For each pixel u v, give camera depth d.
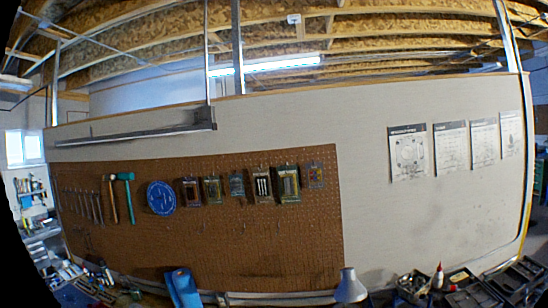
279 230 1.087
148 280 1.111
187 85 3.203
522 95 1.064
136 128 1.157
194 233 1.105
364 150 1.102
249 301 1.104
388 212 1.088
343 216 1.098
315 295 1.090
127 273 1.118
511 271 0.893
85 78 2.690
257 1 1.970
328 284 1.068
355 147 1.105
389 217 1.087
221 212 1.102
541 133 3.031
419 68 4.893
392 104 1.102
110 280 1.062
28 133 1.844
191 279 1.025
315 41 3.166
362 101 1.109
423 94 1.096
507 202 1.051
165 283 1.023
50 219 1.869
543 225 1.931
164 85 3.221
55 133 1.195
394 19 2.520
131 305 0.546
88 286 0.924
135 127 1.157
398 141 1.092
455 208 1.070
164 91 3.218
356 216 1.095
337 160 1.107
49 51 1.410
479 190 1.066
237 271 1.090
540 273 0.637
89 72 2.689
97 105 3.278
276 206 1.091
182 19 1.998
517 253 1.027
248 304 1.103
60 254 1.869
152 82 3.232
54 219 1.913
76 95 2.959
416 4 1.908
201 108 1.101
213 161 1.110
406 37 3.112
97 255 1.133
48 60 2.103
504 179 1.058
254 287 1.083
